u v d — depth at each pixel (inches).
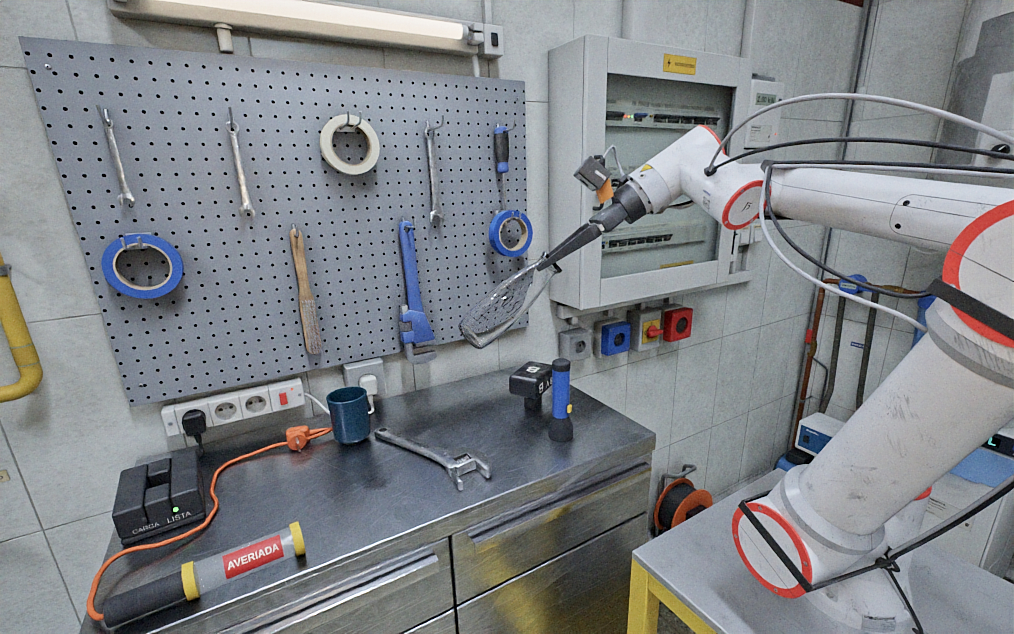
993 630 25.62
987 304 14.54
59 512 35.15
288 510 30.41
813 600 27.42
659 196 29.59
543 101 46.90
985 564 56.03
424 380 47.96
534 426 39.89
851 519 20.57
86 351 33.61
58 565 36.00
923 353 17.09
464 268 45.89
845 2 67.51
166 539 28.19
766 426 86.02
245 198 34.48
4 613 35.01
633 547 40.88
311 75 35.42
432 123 40.86
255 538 28.07
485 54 41.36
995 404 15.63
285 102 35.02
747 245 68.51
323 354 41.07
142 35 30.97
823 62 67.93
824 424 76.44
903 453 18.01
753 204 26.73
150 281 33.59
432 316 45.44
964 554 56.79
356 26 35.64
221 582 25.01
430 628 31.30
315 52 36.10
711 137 28.76
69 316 32.66
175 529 29.00
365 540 27.67
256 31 33.52
